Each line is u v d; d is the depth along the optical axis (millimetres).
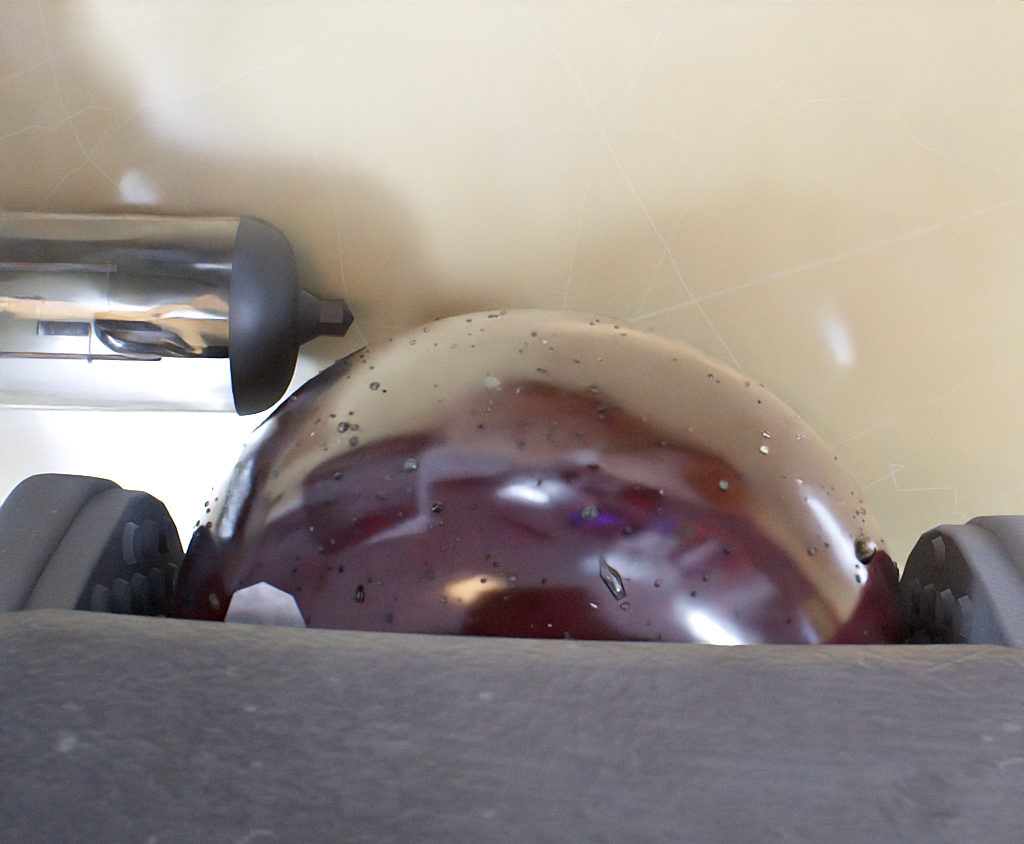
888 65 121
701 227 123
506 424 86
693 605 84
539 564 81
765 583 87
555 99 119
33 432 122
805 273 125
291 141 118
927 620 108
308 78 116
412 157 119
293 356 113
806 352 128
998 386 130
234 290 105
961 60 121
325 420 88
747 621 86
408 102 118
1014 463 132
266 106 116
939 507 133
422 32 116
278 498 83
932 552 107
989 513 134
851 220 124
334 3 115
